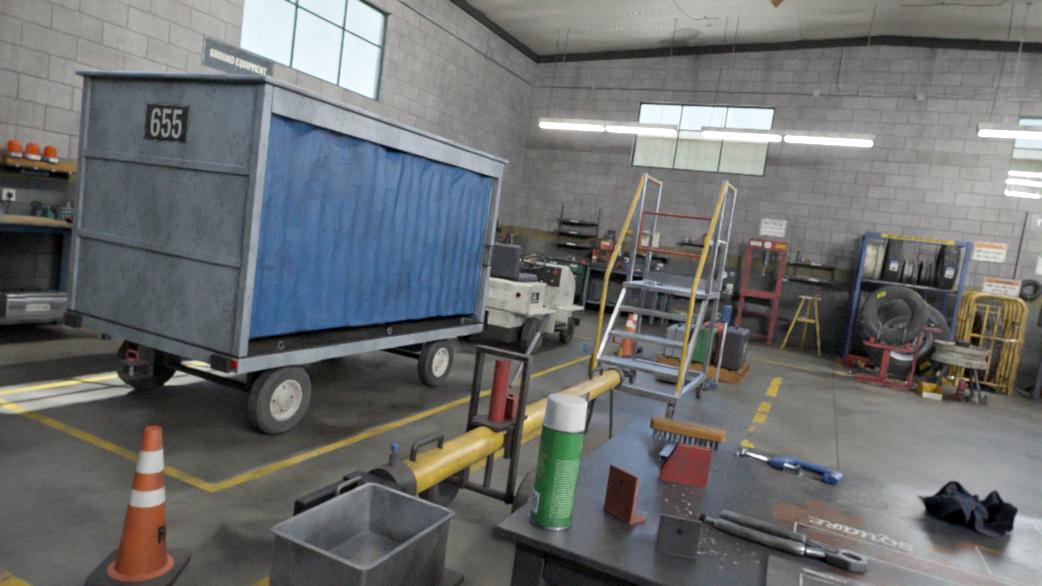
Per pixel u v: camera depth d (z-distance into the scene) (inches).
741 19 397.18
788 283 434.17
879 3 357.86
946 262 364.49
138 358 137.30
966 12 352.30
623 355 303.88
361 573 48.37
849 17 380.09
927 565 41.43
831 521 46.60
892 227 407.70
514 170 503.75
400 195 165.95
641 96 473.89
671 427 60.66
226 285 126.67
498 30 445.02
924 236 400.49
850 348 387.19
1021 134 329.73
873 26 393.10
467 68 421.00
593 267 465.48
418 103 379.71
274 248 130.91
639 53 471.97
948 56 393.29
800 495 51.09
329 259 145.74
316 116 132.79
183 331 132.20
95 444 125.20
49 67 204.65
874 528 46.39
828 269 423.70
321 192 140.14
